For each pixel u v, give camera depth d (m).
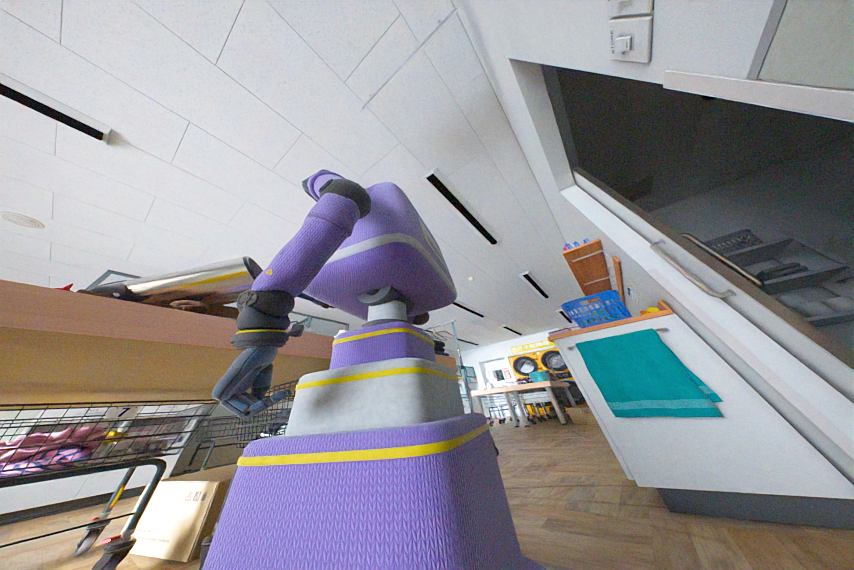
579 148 1.801
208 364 0.631
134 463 0.824
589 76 1.397
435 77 1.333
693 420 0.835
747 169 2.137
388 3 1.077
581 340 1.169
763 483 0.698
